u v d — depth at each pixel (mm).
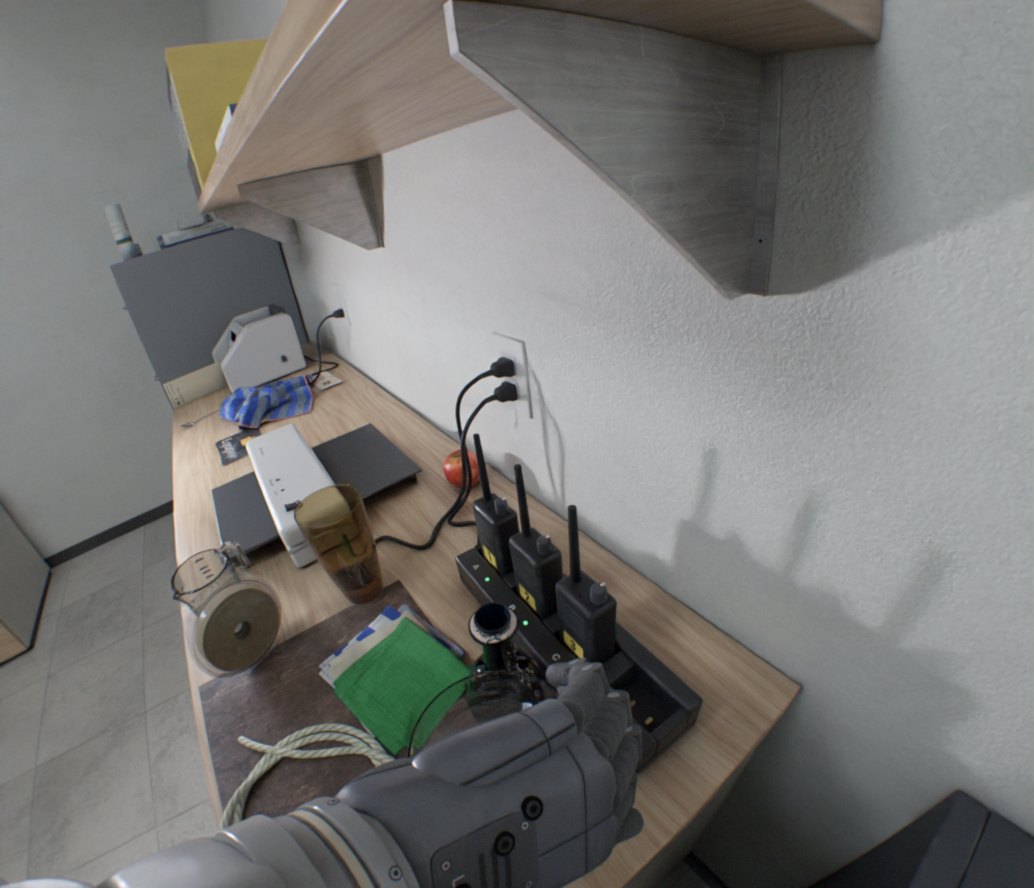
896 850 338
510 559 555
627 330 468
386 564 666
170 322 1554
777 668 474
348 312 1265
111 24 1369
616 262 440
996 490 243
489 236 590
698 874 866
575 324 529
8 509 1820
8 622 1482
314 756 424
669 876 881
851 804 441
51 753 1184
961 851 265
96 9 1309
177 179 1804
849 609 372
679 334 417
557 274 517
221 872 86
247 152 399
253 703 484
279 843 99
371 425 971
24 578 1728
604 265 455
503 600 526
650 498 547
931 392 259
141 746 1228
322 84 229
